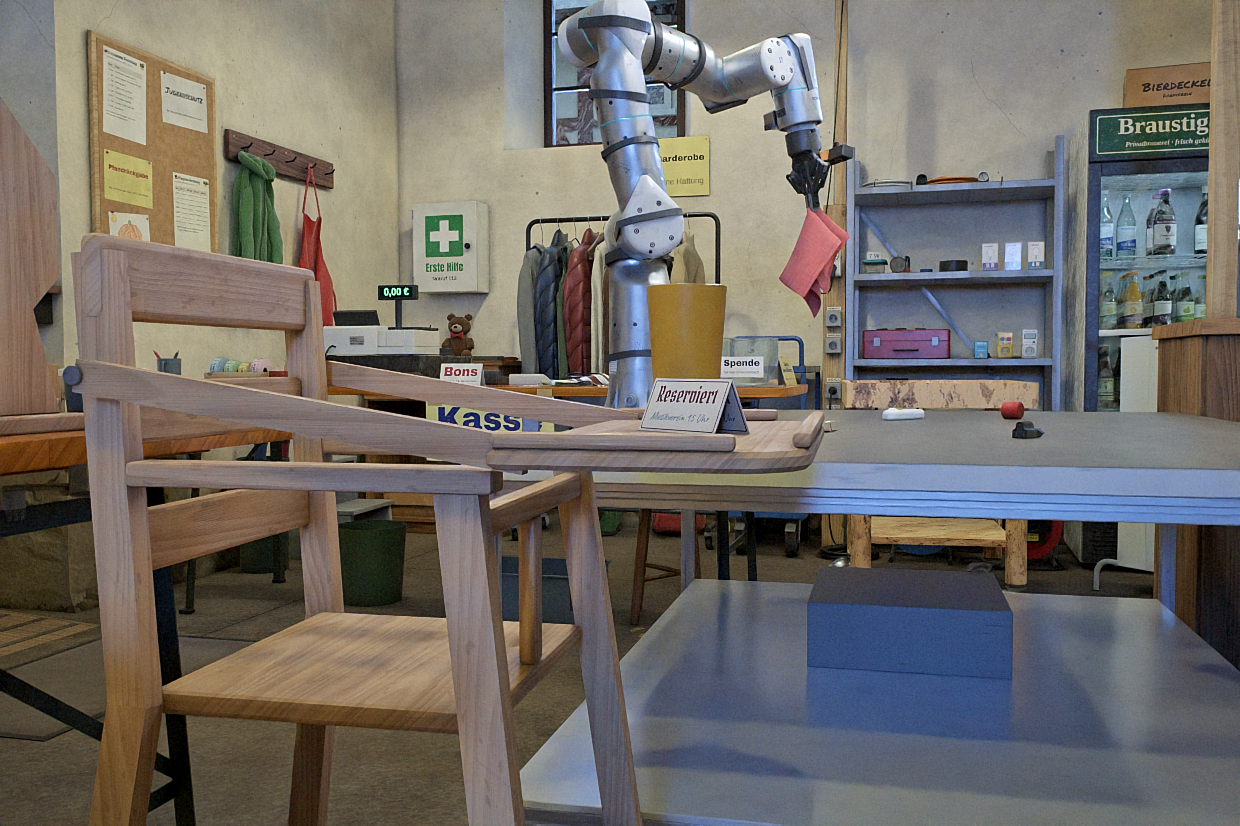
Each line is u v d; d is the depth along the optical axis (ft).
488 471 2.661
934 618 6.971
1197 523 4.271
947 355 15.726
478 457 2.559
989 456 4.834
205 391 2.699
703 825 4.804
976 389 11.701
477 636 2.675
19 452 3.183
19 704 8.761
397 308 11.881
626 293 6.991
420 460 19.250
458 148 18.903
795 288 7.753
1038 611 8.766
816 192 7.812
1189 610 9.449
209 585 13.614
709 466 2.430
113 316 2.869
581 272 16.424
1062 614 8.659
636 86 6.735
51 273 3.787
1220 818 4.769
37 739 7.982
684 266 16.117
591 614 3.787
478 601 2.675
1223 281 9.050
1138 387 12.596
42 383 3.620
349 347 11.991
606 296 16.281
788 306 17.453
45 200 3.758
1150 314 14.623
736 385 10.578
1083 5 16.072
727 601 9.167
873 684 6.779
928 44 16.687
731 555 15.658
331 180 16.932
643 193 6.724
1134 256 14.218
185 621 11.698
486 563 2.678
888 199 16.313
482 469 2.668
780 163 17.388
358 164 17.894
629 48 6.717
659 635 8.021
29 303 3.565
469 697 2.677
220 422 3.431
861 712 6.234
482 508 2.697
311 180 16.390
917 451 5.121
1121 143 14.000
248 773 7.330
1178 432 6.482
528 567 3.220
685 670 7.100
